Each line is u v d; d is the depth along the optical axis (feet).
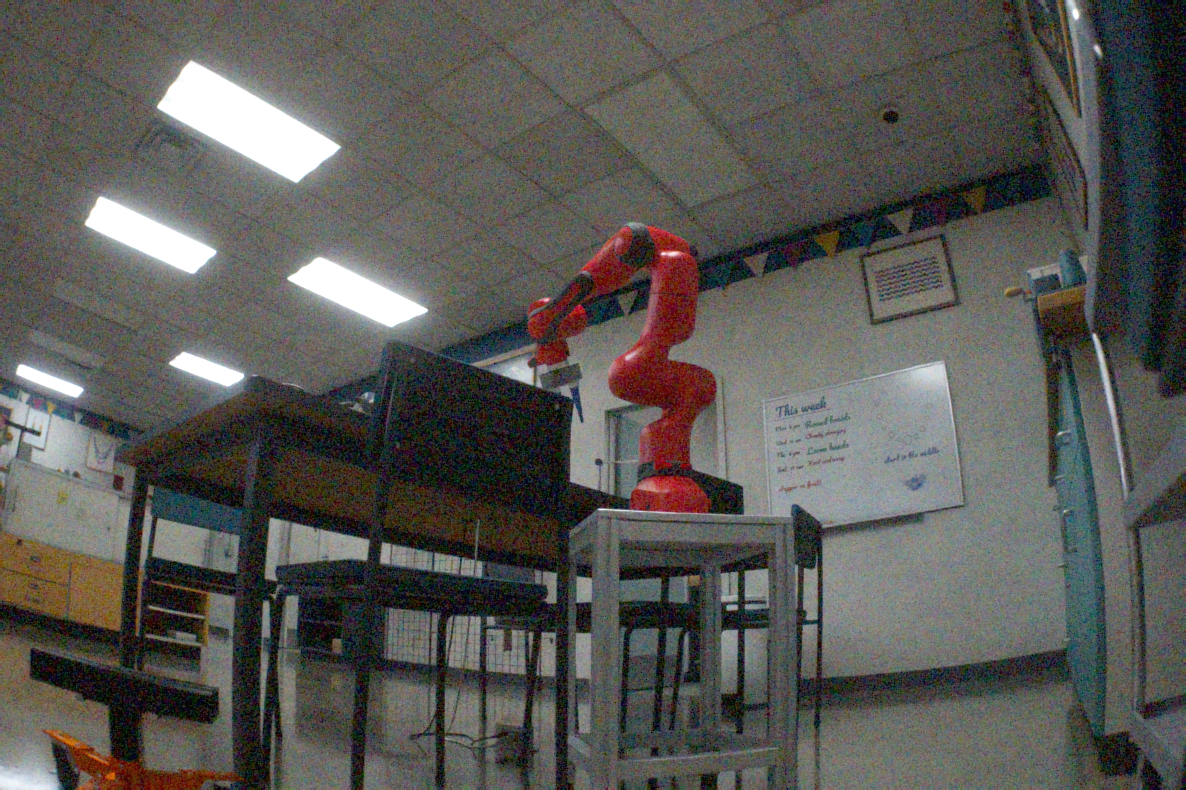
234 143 11.996
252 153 12.370
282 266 16.658
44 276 15.983
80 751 2.098
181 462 4.393
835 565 12.610
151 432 4.392
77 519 9.996
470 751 6.000
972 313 12.341
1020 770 3.454
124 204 13.342
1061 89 7.649
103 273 16.245
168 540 11.690
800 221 14.935
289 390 3.548
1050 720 4.918
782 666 3.953
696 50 10.356
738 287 15.890
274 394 3.461
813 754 5.570
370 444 3.434
